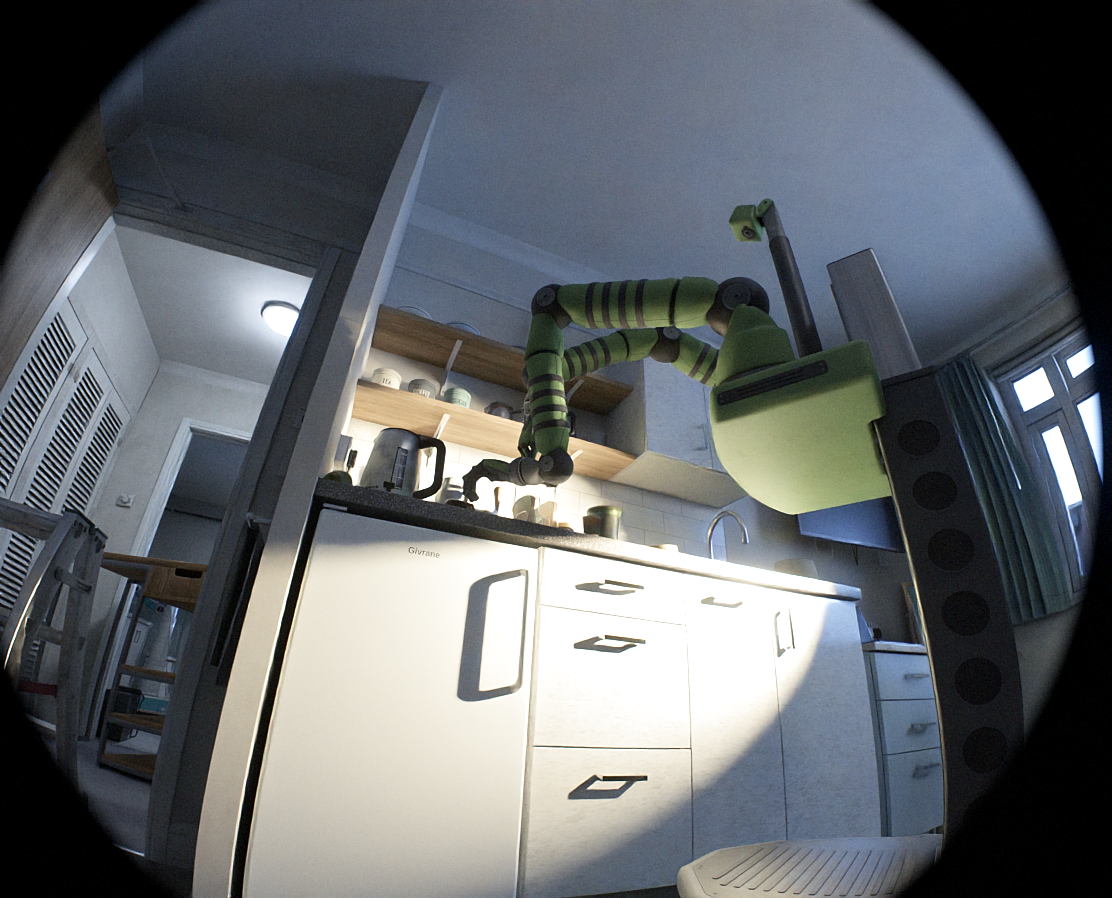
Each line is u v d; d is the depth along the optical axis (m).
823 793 1.175
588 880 0.890
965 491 0.682
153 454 3.109
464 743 0.899
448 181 2.067
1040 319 2.234
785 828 1.094
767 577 1.361
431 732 0.885
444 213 2.210
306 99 1.750
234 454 4.653
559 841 0.903
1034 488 2.096
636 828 0.968
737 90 1.639
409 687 0.903
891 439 0.784
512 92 1.719
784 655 1.306
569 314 1.081
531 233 2.286
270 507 1.483
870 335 0.888
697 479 1.968
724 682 1.197
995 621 0.595
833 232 2.125
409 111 1.797
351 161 1.992
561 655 1.064
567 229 2.253
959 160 1.703
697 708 1.139
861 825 1.179
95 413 2.601
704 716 1.137
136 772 1.786
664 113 1.747
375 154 1.963
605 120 1.792
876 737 1.474
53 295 1.420
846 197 1.960
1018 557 2.111
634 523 1.993
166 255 2.463
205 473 5.134
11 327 1.232
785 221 2.108
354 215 2.085
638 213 2.150
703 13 1.423
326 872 0.726
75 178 1.327
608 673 1.089
